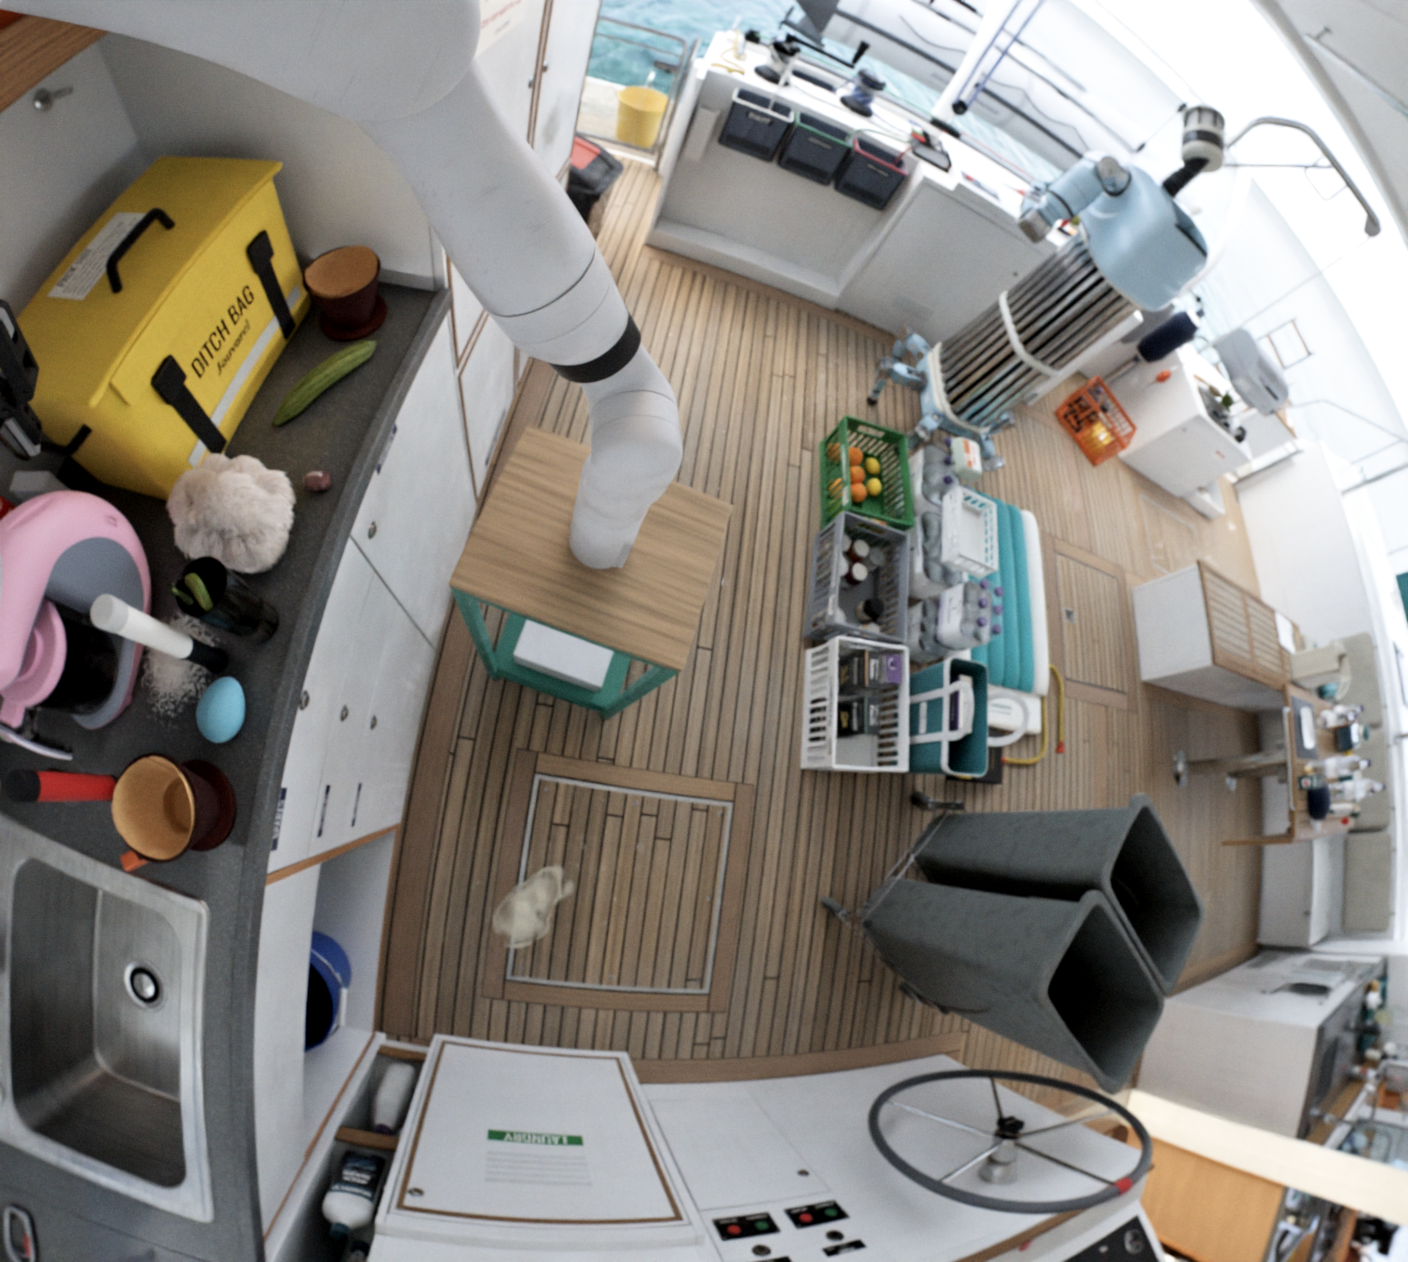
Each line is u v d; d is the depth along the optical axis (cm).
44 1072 31.9
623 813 153.2
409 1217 52.1
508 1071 109.6
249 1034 43.8
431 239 67.7
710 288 217.6
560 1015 131.5
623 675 150.6
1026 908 106.3
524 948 134.2
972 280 205.9
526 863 141.0
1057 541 247.2
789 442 206.9
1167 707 249.6
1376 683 232.0
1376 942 180.3
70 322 33.3
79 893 47.7
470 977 127.2
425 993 121.9
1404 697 227.6
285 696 55.5
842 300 234.6
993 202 168.7
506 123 24.9
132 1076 44.4
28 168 25.8
